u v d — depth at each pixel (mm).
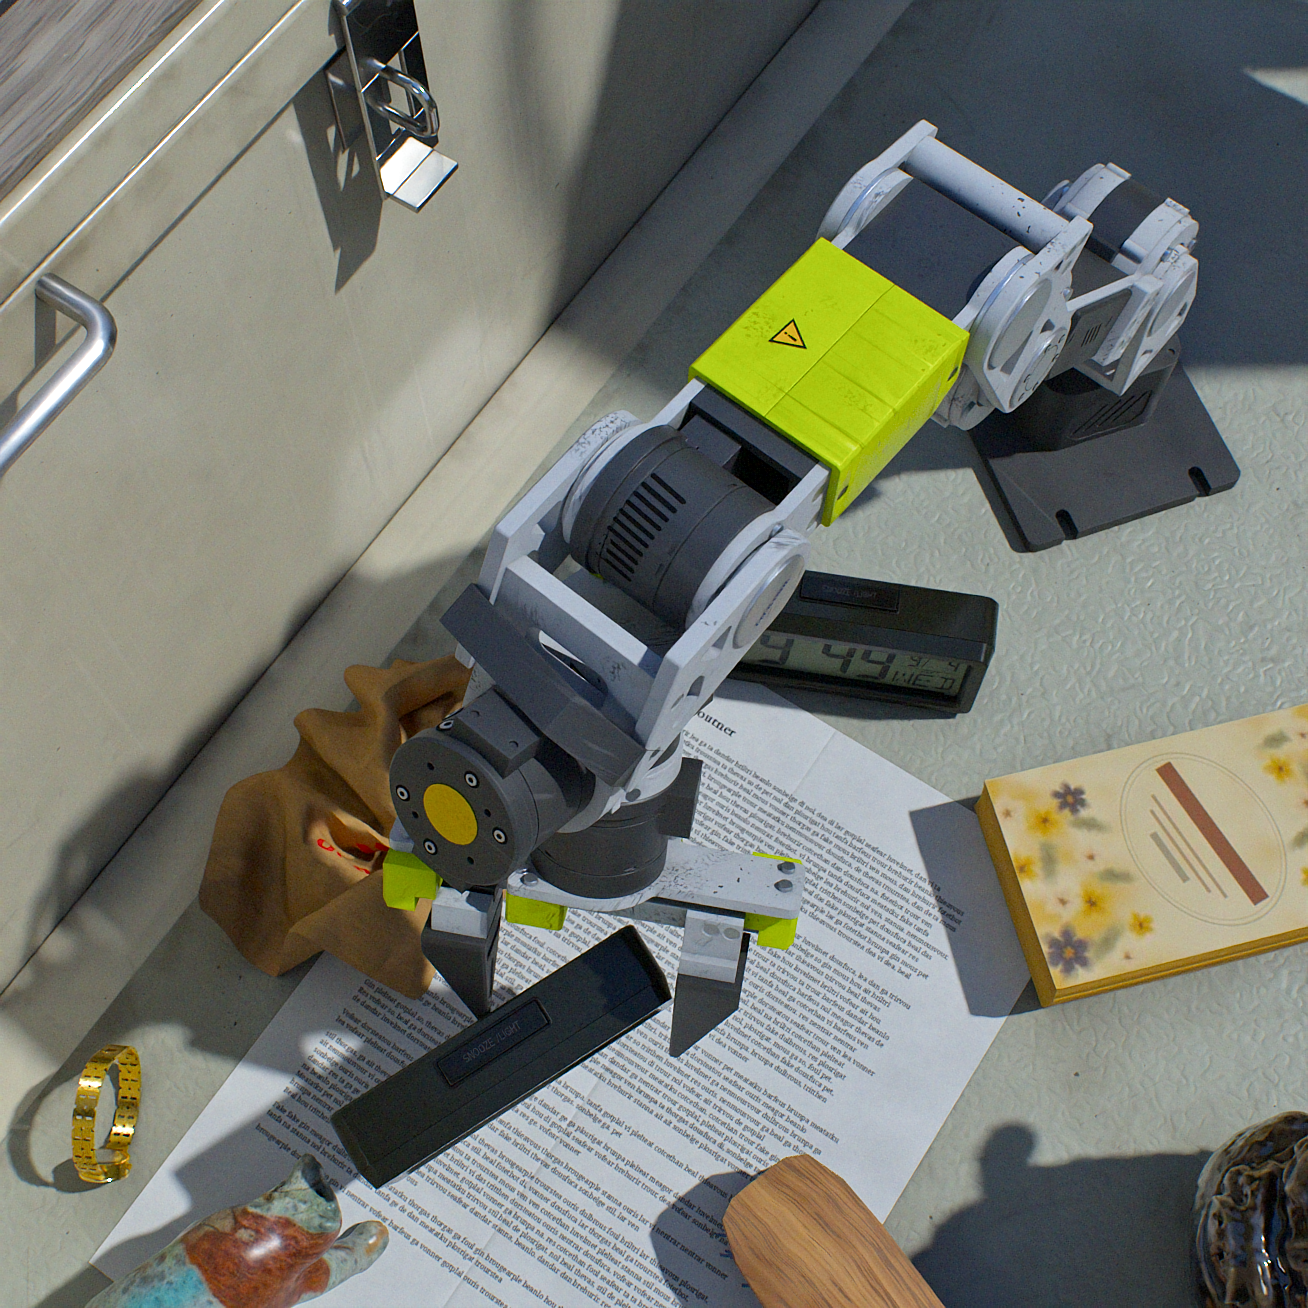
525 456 1010
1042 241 656
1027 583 972
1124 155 1089
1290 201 1074
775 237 1067
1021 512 979
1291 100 1105
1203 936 849
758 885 706
